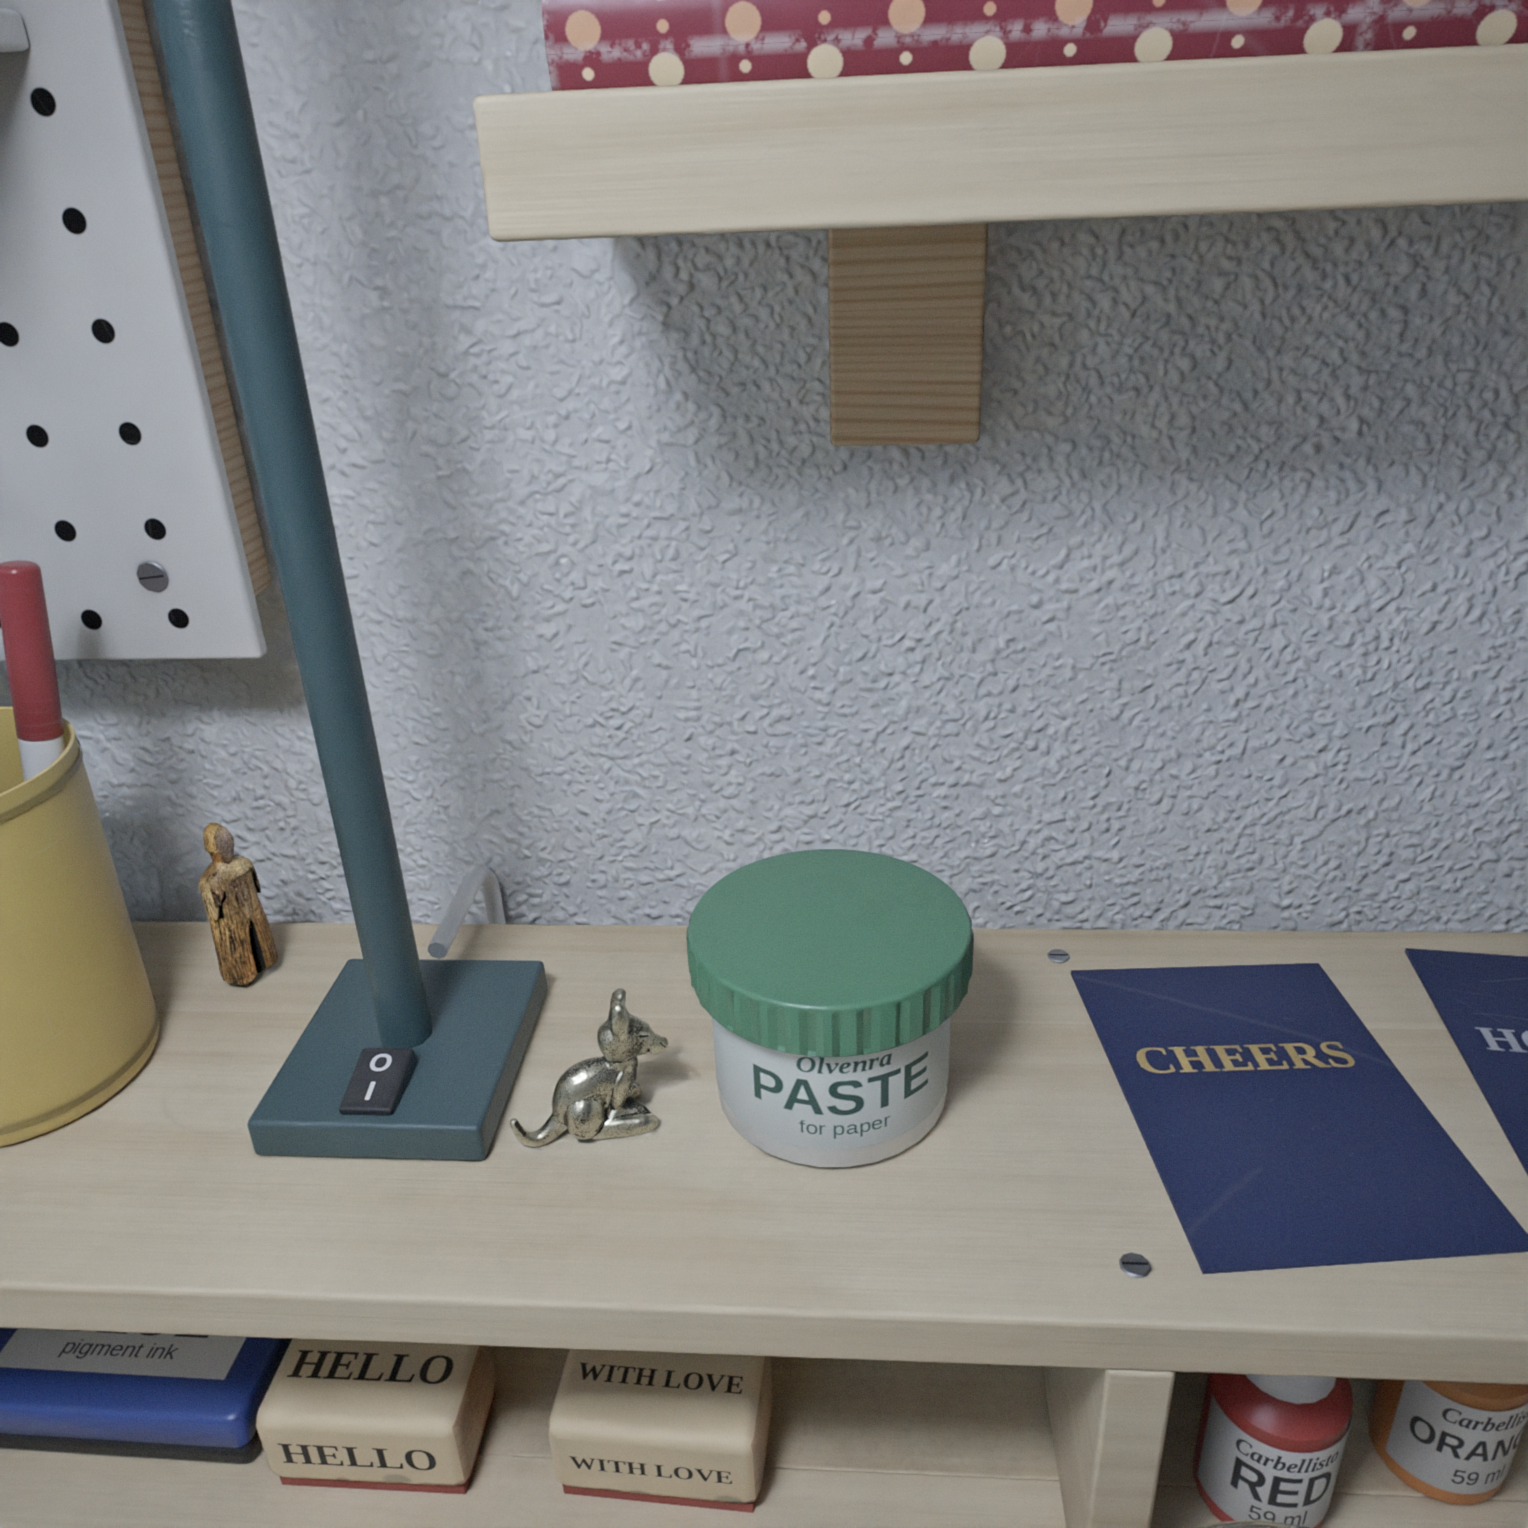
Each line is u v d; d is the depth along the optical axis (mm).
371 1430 322
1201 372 330
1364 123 207
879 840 402
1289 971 360
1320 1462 297
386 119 317
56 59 282
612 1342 272
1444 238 312
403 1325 275
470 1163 307
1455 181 210
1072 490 347
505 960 364
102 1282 278
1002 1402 352
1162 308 324
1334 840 389
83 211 297
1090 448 341
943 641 369
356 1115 307
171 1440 340
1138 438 339
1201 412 335
